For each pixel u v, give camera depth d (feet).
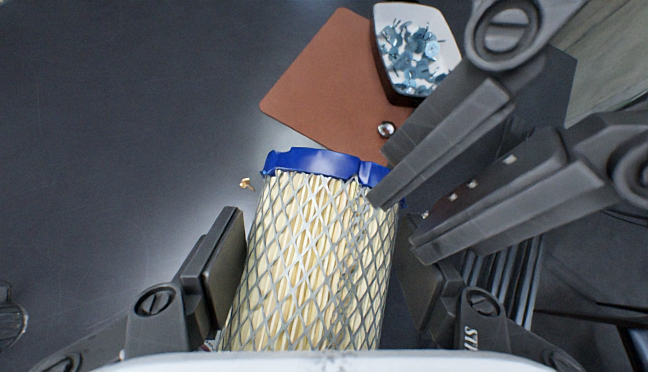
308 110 1.859
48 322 1.204
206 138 1.662
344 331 0.311
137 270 1.338
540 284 4.460
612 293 4.638
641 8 3.951
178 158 1.585
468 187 0.214
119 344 0.201
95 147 1.523
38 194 1.385
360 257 0.330
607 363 4.168
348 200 0.336
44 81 1.613
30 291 1.233
